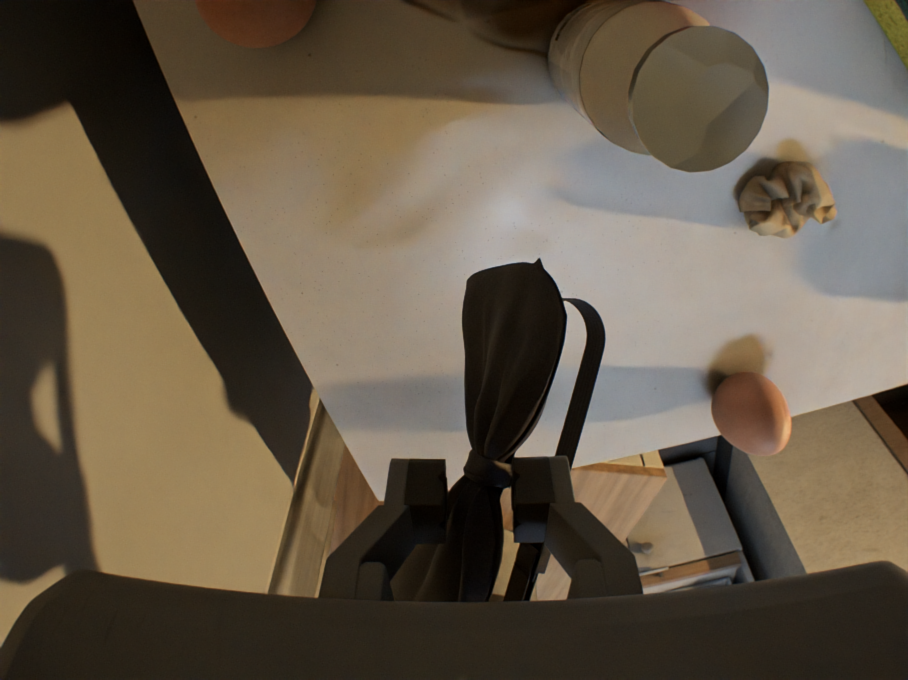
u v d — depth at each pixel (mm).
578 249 250
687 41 108
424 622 91
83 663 80
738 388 271
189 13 185
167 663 82
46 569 158
